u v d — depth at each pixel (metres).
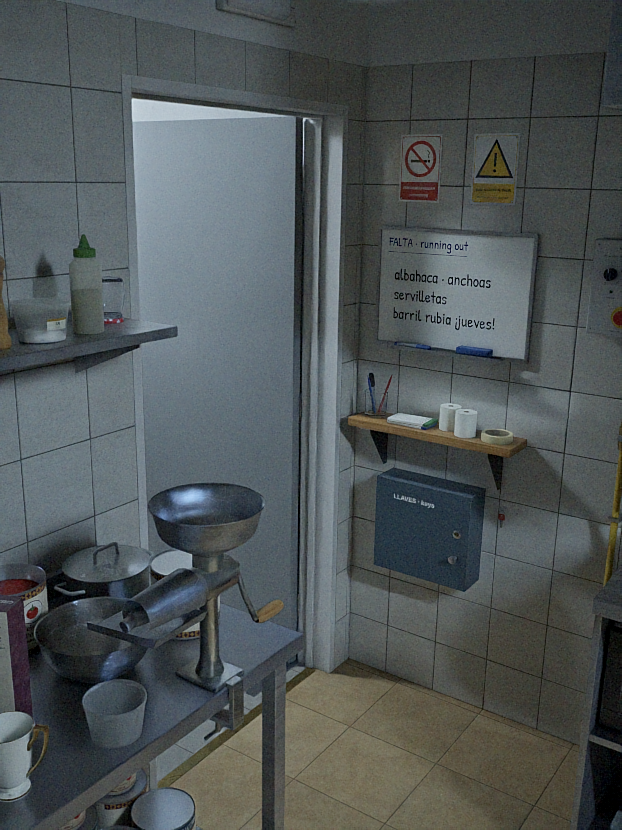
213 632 1.720
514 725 3.024
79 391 2.057
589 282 2.570
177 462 3.532
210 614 1.707
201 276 3.231
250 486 3.299
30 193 1.852
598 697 2.172
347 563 3.294
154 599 1.553
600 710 2.162
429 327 2.898
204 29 2.196
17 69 1.776
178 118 3.336
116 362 2.139
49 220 1.904
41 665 1.786
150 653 1.838
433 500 2.907
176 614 1.580
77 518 2.119
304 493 3.197
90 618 1.857
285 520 3.222
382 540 3.064
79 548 2.141
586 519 2.736
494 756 2.860
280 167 2.900
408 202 2.853
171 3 2.090
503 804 2.641
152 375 3.517
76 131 1.923
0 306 1.627
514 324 2.724
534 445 2.781
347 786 2.706
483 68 2.615
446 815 2.591
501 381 2.800
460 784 2.724
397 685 3.250
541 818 2.585
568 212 2.562
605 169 2.476
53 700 1.669
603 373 2.604
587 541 2.748
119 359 2.145
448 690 3.182
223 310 3.197
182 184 3.194
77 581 1.951
